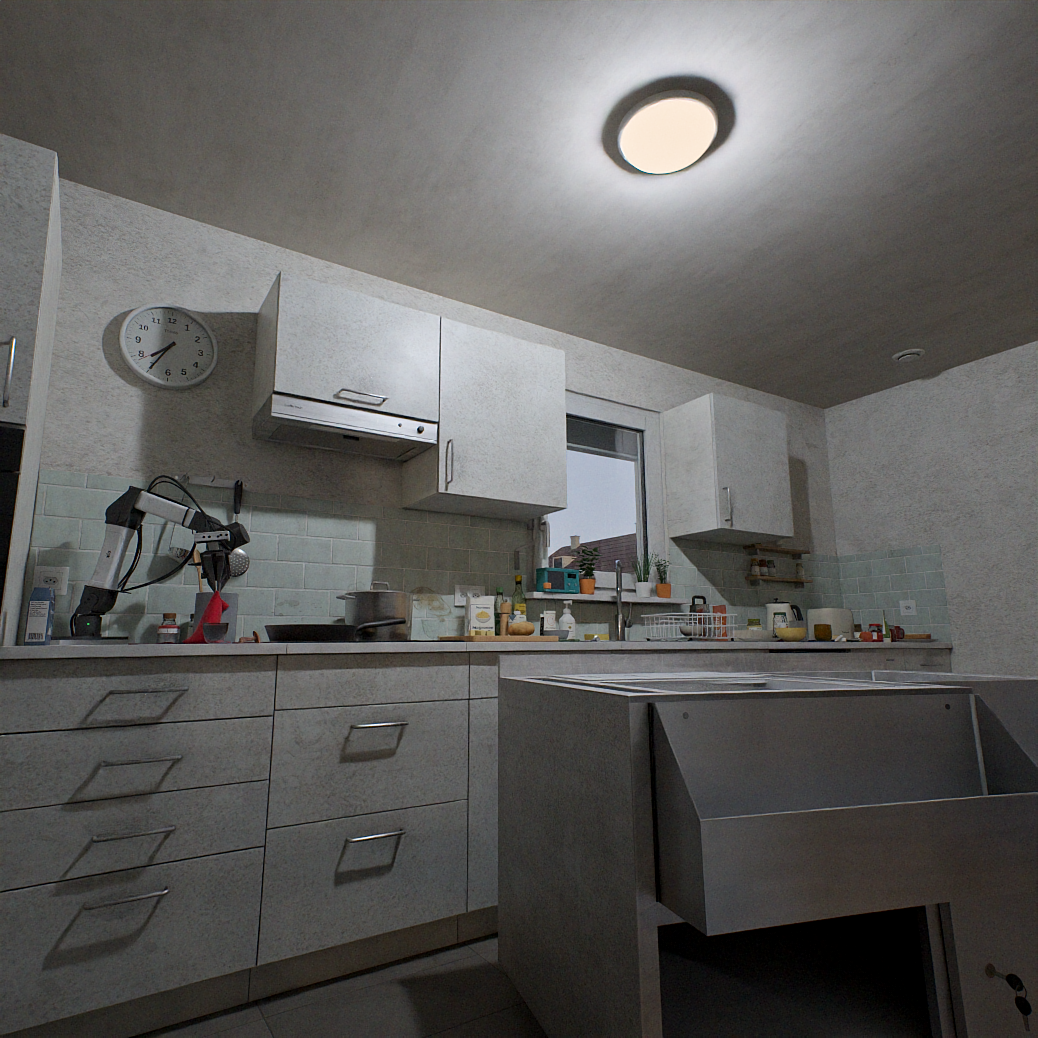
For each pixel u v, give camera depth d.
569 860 1.402
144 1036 1.638
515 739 1.766
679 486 3.573
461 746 2.131
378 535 2.720
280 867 1.803
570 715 1.433
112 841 1.620
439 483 2.515
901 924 1.929
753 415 3.593
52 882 1.560
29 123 2.087
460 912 2.049
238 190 2.367
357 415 2.396
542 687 1.598
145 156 2.212
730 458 3.439
